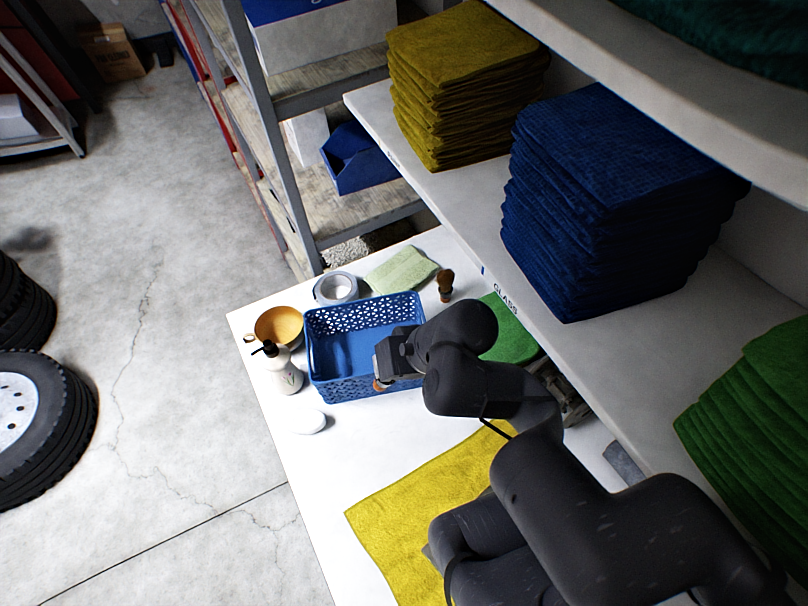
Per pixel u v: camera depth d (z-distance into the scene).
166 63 3.727
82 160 3.175
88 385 2.234
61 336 2.403
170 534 1.842
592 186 0.470
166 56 3.751
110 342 2.356
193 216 2.790
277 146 1.014
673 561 0.350
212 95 2.438
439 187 0.770
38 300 2.363
